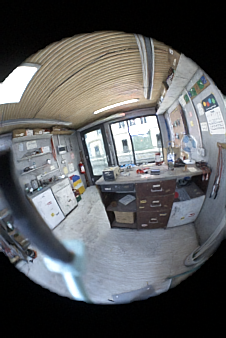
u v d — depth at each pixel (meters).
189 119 0.728
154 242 0.763
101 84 0.853
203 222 0.416
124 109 2.013
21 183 1.137
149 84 0.754
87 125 2.490
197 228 0.500
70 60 0.262
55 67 0.274
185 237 0.551
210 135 0.378
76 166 2.935
